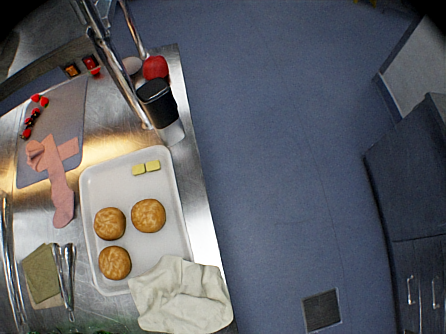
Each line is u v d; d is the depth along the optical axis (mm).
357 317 1406
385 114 1685
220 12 1905
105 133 676
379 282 1446
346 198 1555
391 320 1389
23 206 637
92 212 629
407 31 1058
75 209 634
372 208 1541
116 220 584
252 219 1534
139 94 460
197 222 626
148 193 637
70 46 302
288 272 1473
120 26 1903
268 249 1500
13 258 605
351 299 1431
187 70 1749
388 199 1302
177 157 658
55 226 622
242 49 1792
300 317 1419
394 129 1088
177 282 566
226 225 1529
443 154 770
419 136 905
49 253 601
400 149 1085
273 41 1815
